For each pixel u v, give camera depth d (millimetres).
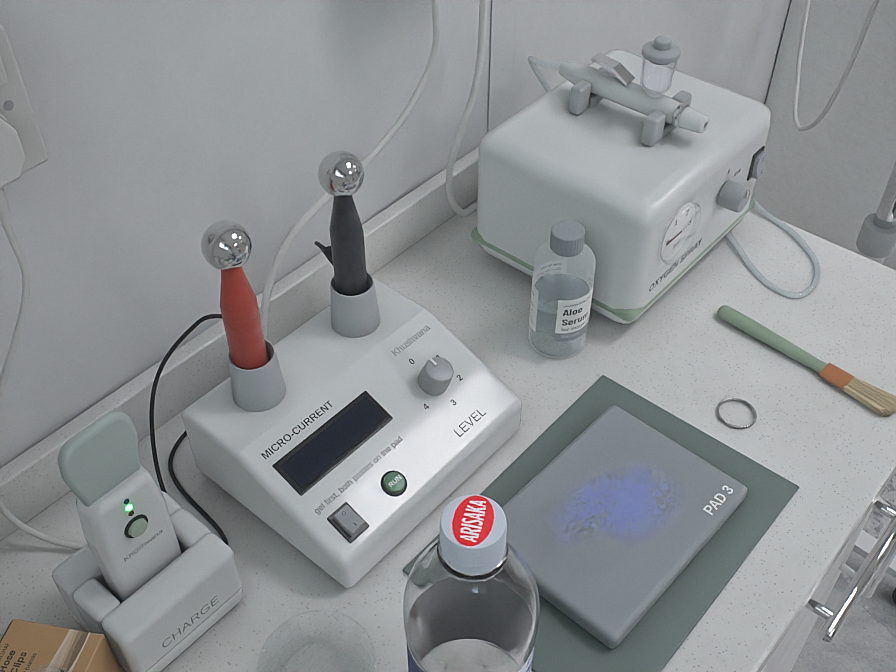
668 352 855
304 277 852
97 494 569
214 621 663
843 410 807
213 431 697
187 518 659
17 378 683
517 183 843
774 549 713
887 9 1386
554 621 669
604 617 654
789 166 1628
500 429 758
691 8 1229
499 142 842
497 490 747
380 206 918
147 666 626
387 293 799
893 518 857
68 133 624
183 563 634
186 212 733
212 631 668
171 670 648
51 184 632
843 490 750
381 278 926
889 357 850
